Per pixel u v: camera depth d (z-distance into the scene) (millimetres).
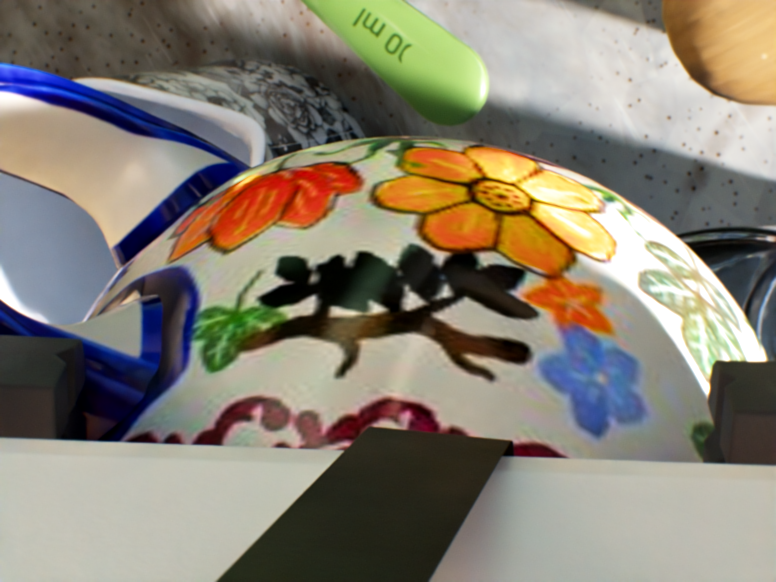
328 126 541
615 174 531
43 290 528
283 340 226
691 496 164
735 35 430
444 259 232
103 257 560
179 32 575
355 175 249
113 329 233
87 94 263
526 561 153
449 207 241
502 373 222
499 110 541
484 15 539
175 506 160
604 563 153
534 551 155
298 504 146
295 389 221
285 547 134
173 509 160
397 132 553
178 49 576
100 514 159
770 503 163
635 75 525
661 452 226
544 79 534
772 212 516
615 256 244
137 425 228
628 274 242
